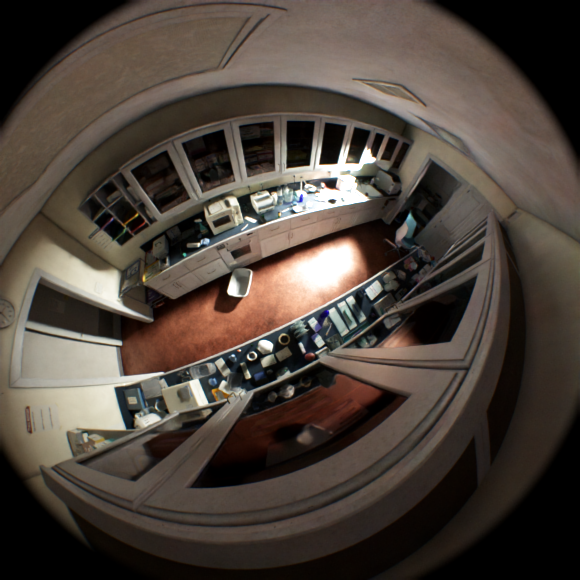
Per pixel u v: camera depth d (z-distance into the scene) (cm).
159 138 68.5
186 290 217.7
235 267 232.3
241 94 64.7
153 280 156.8
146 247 163.7
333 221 237.3
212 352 196.7
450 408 6.1
